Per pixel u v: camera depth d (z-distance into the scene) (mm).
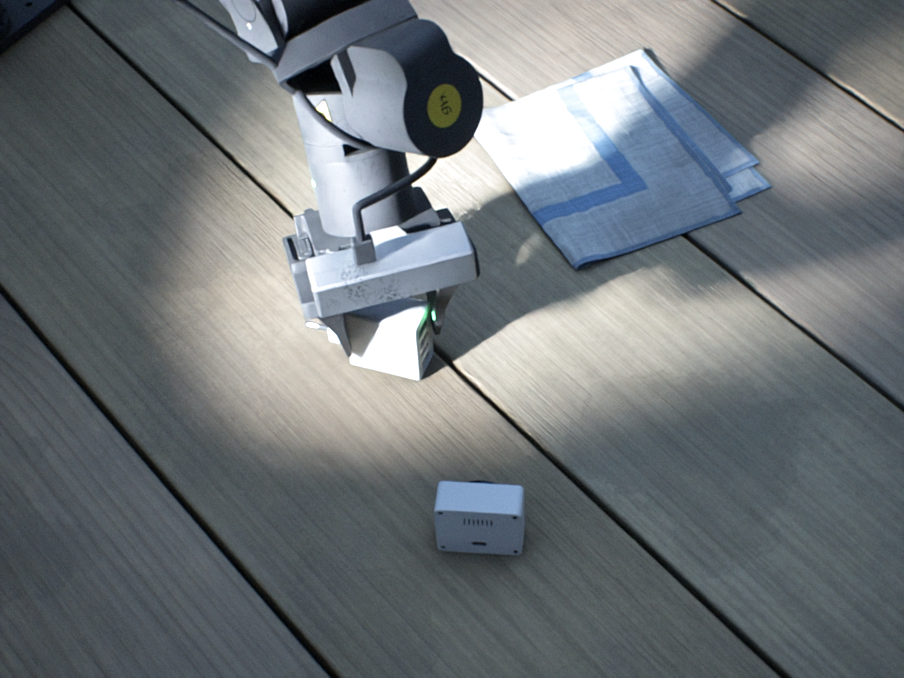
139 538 1110
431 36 986
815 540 1087
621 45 1401
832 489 1111
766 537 1090
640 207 1275
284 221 1288
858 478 1116
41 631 1067
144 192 1314
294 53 1003
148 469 1145
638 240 1257
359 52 995
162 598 1080
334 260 1020
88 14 1458
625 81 1365
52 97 1390
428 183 1307
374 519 1111
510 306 1224
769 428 1145
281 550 1099
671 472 1126
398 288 1023
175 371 1198
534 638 1050
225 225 1288
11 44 1433
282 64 1002
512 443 1146
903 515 1096
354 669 1041
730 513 1103
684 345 1194
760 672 1028
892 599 1056
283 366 1197
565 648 1044
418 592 1075
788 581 1068
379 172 1061
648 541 1093
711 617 1054
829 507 1102
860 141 1317
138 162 1336
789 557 1079
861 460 1125
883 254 1241
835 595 1060
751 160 1306
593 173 1300
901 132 1322
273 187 1312
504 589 1073
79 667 1050
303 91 1017
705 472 1124
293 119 1360
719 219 1268
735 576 1072
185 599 1078
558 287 1234
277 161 1330
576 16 1427
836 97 1351
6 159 1345
